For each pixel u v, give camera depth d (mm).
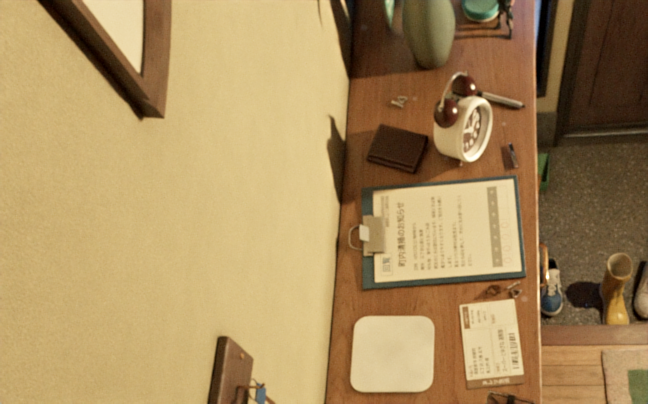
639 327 1958
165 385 527
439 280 1067
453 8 1255
